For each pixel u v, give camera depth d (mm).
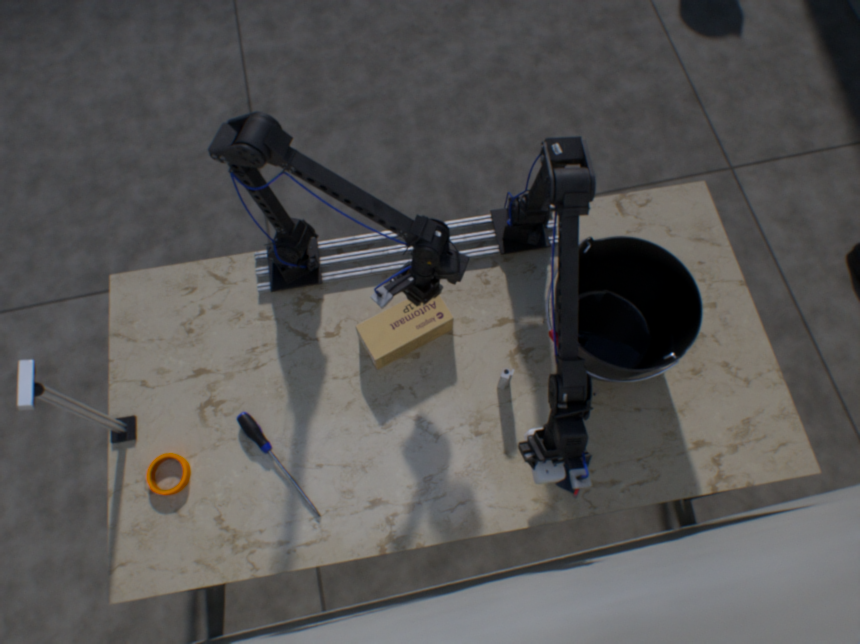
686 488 1489
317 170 1205
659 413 1555
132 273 1715
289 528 1467
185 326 1656
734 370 1593
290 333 1645
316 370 1607
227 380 1601
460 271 1348
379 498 1490
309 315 1663
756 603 395
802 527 915
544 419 1553
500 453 1524
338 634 953
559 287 1219
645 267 1540
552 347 1622
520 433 1542
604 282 1641
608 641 385
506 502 1482
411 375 1599
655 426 1544
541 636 468
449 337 1635
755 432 1535
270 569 1435
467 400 1574
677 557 908
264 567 1437
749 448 1521
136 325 1659
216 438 1547
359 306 1671
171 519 1478
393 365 1610
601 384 1584
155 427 1559
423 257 1314
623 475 1502
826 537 694
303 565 1437
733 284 1680
